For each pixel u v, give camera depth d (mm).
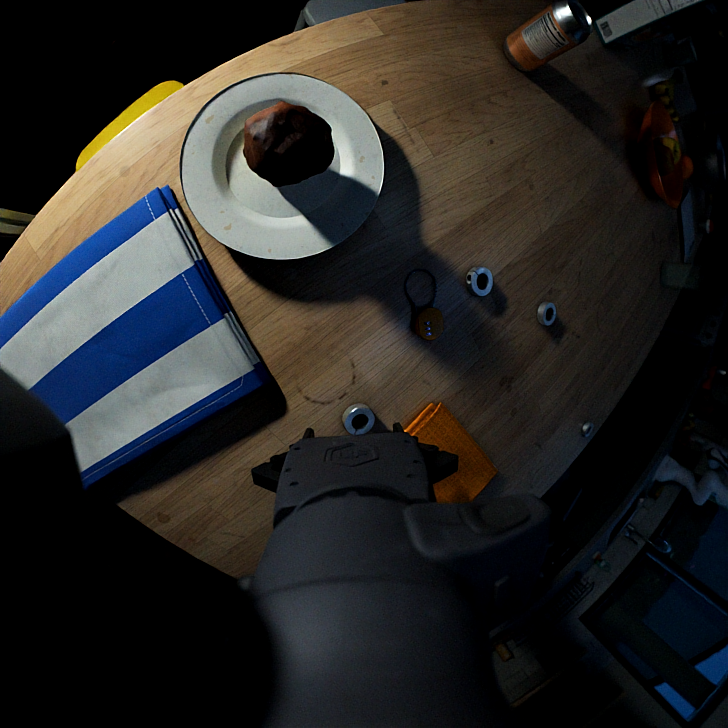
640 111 373
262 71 200
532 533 87
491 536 85
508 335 375
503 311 361
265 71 201
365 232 280
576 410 500
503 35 248
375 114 246
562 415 483
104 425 236
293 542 84
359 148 239
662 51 361
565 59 284
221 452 295
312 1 347
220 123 196
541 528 89
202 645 1533
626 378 569
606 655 793
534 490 532
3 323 171
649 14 175
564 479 1158
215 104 187
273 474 204
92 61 570
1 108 461
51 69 503
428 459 229
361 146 239
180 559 1315
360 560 69
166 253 217
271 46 192
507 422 425
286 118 163
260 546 347
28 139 576
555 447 509
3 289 169
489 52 252
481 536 85
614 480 1232
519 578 86
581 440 550
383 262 294
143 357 236
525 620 1103
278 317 277
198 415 264
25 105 513
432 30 226
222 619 1565
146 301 225
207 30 693
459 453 385
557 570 1076
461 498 423
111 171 185
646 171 386
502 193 315
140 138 186
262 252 241
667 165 346
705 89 1688
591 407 525
